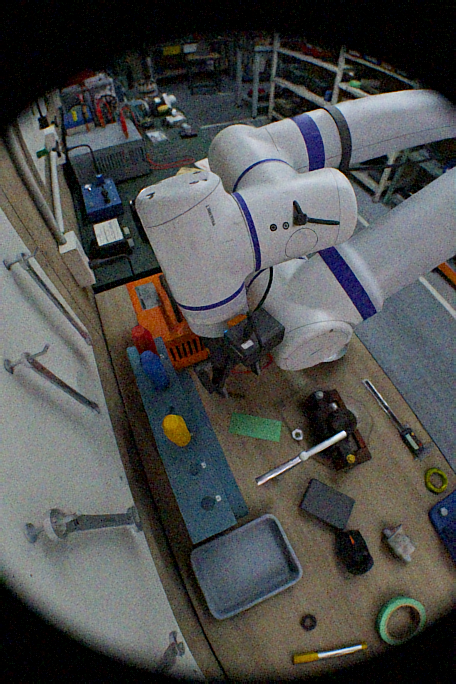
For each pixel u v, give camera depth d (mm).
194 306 363
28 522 184
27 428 237
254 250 327
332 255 482
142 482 583
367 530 569
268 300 534
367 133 386
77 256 653
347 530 552
